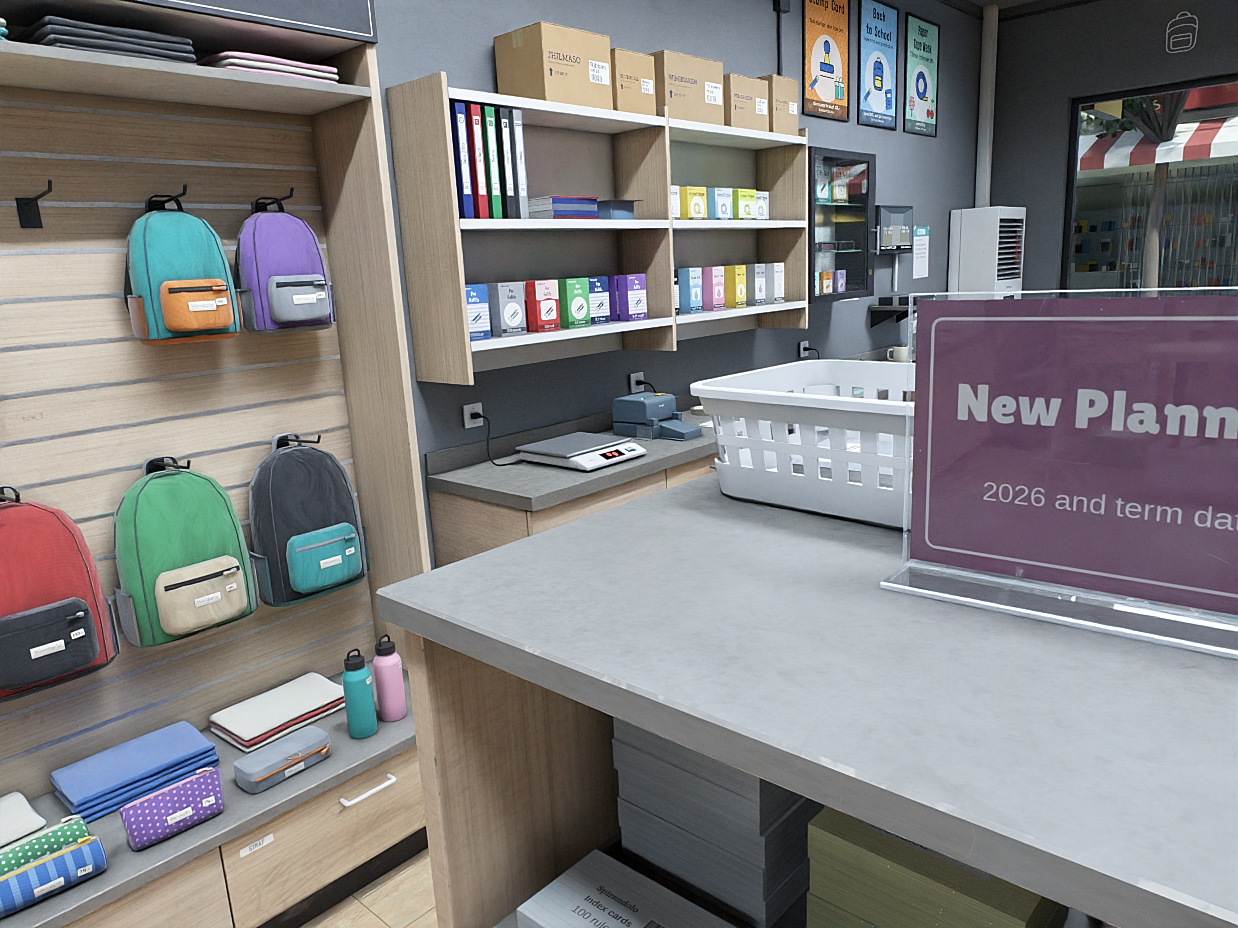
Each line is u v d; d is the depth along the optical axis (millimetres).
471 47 2665
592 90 2728
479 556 570
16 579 1781
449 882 553
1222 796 287
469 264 2736
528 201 2768
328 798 2022
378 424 2352
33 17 1736
